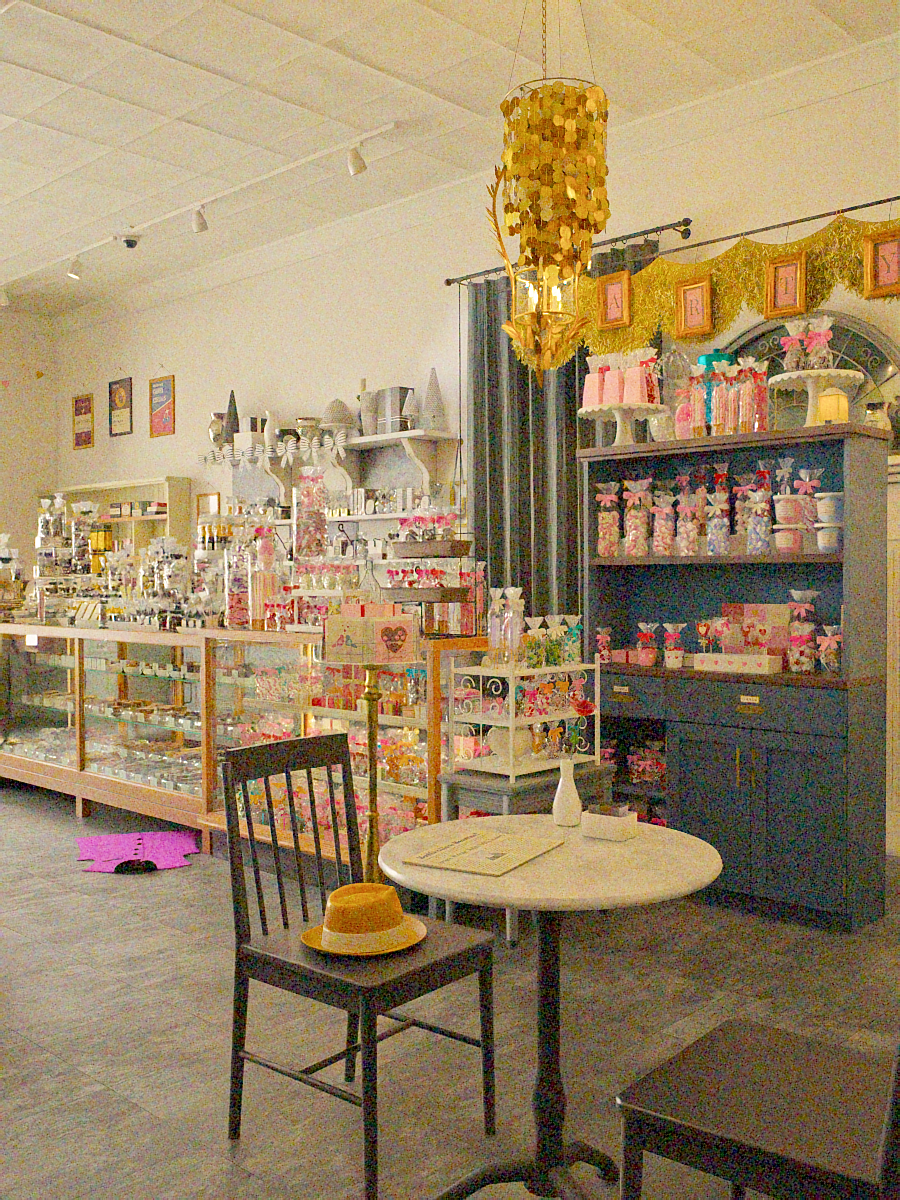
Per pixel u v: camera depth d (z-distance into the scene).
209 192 6.986
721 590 4.581
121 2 4.654
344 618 3.793
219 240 7.987
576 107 3.701
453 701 4.029
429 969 2.364
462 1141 2.524
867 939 3.905
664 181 5.916
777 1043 1.953
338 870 2.755
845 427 3.879
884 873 4.154
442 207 6.975
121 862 4.853
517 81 5.433
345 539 7.627
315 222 7.599
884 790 4.143
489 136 6.114
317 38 4.990
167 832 5.535
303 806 4.635
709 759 4.273
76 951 3.816
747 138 5.582
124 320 9.630
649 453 4.445
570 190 3.640
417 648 3.888
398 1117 2.637
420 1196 2.301
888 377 5.097
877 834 4.103
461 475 6.929
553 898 1.829
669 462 4.737
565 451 6.192
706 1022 3.188
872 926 4.049
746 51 5.138
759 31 4.951
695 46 5.082
